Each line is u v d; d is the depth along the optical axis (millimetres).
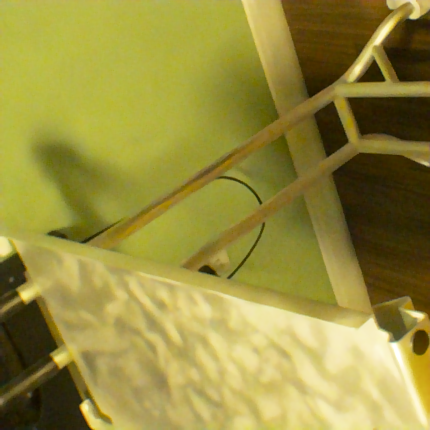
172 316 1084
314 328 866
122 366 1285
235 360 1020
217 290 930
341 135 2293
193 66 2090
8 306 1378
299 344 901
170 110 2064
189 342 1085
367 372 836
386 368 811
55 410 1909
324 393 912
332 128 2306
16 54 1815
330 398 908
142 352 1206
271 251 2309
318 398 926
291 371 939
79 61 1905
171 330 1105
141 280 1098
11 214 1849
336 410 911
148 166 2044
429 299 2356
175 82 2064
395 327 843
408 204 2237
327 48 2177
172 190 1556
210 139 2145
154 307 1109
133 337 1204
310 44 2213
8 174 1834
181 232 2124
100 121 1954
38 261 1326
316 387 918
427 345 788
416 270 2337
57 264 1276
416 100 2048
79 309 1299
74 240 1947
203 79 2112
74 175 1929
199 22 2086
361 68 1773
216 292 927
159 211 1533
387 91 1659
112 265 1082
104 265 1158
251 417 1061
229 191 2200
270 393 997
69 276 1265
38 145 1869
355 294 2508
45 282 1348
